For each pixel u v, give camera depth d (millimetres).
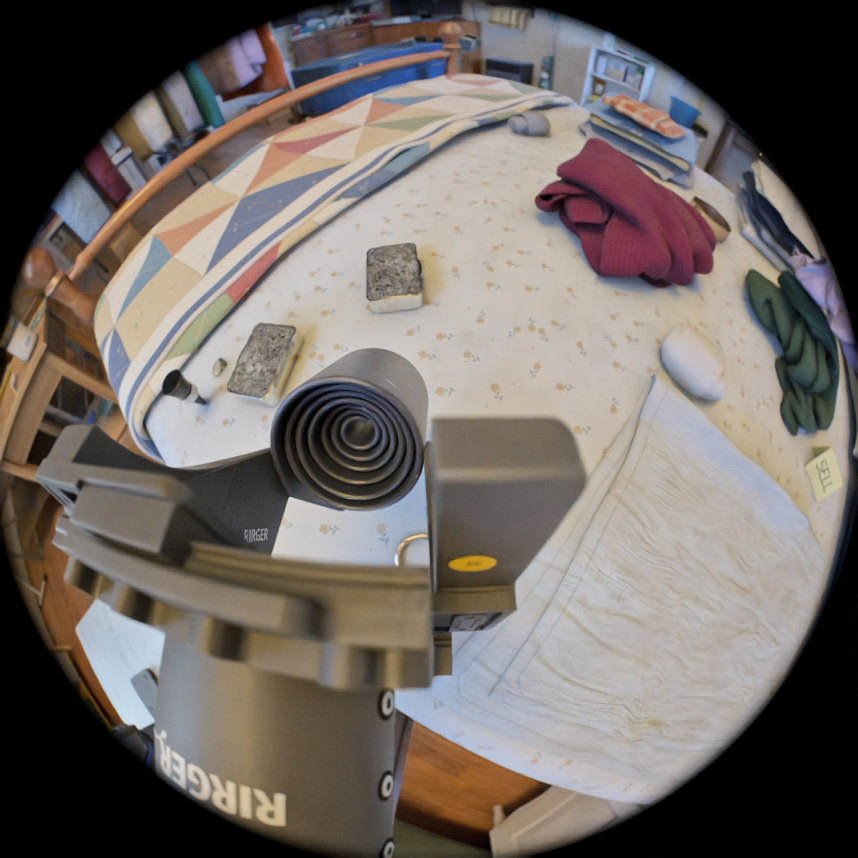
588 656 214
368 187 384
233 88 428
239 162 434
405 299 309
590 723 189
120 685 215
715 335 299
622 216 282
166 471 70
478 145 437
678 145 352
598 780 162
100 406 776
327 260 361
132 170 1520
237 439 296
